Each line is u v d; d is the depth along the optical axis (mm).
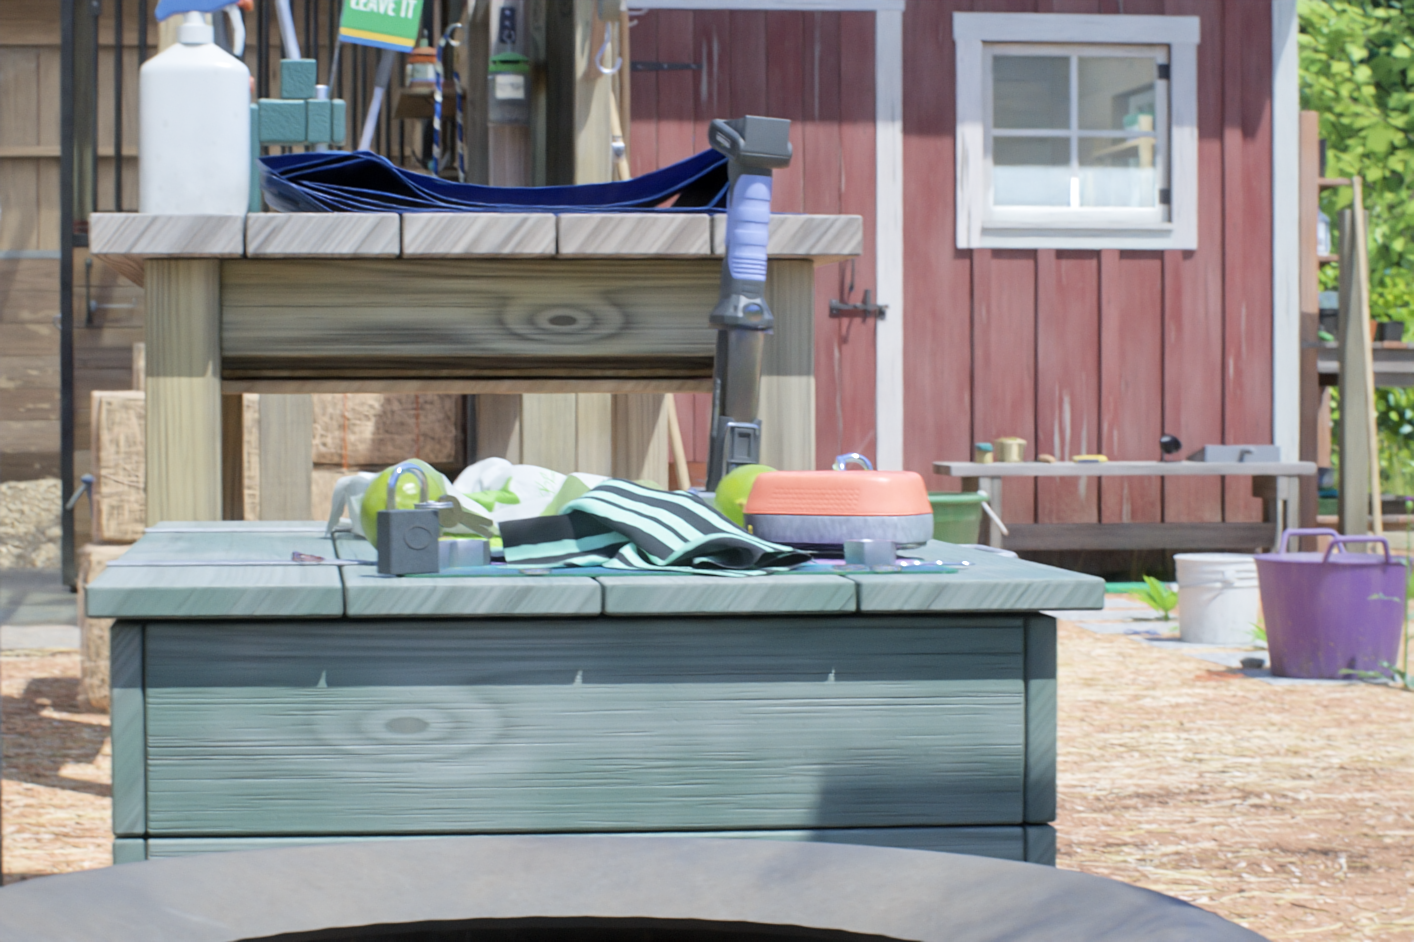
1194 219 12445
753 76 12257
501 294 3269
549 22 10049
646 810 2112
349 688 2091
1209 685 8212
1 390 15419
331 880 1569
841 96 12293
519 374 3343
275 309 3246
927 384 12372
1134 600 11614
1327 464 14422
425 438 9786
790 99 12274
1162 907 1406
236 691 2083
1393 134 20839
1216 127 12466
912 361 12364
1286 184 12480
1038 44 12416
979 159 12353
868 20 12297
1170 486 12461
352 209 3246
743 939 1662
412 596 2073
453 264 3263
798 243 3233
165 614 2058
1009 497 12415
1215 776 6265
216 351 3226
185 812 2082
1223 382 12491
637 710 2110
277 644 2085
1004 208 12417
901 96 12336
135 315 11983
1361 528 12413
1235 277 12469
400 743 2095
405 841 1618
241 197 3424
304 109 4361
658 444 4611
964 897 1516
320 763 2090
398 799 2095
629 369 3355
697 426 12266
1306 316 12622
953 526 9255
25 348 15426
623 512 2225
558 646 2104
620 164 9262
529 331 3273
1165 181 12480
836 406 12319
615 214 3216
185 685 2080
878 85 12307
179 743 2080
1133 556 12470
